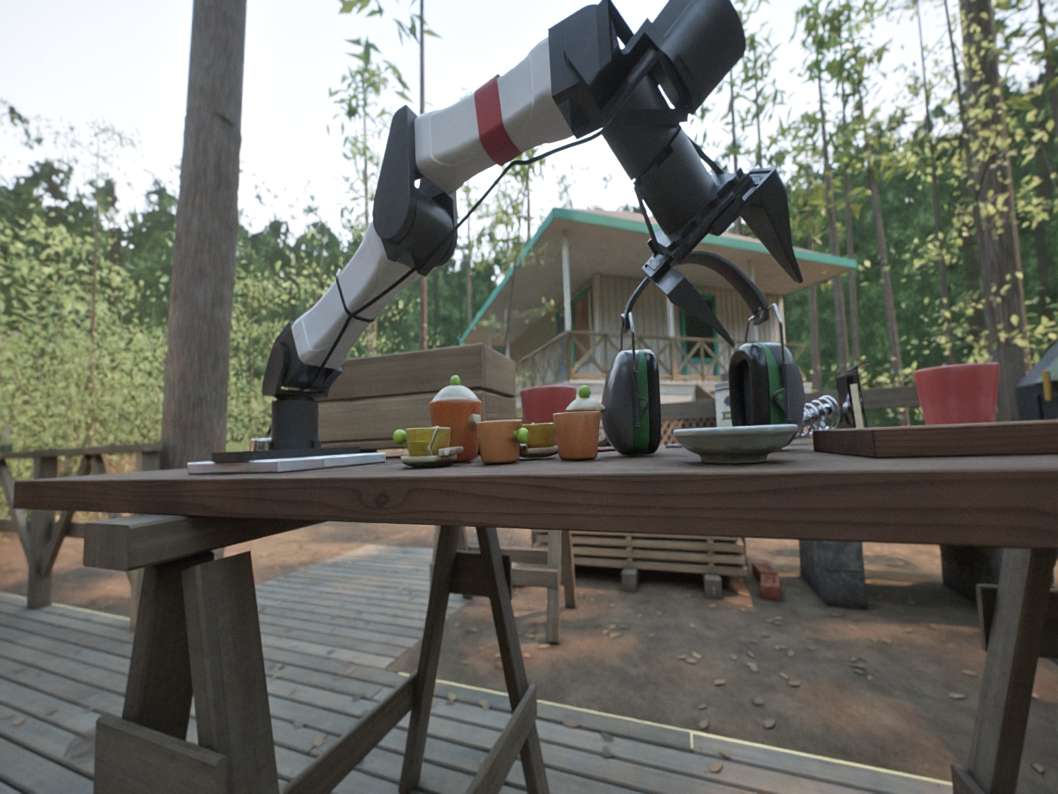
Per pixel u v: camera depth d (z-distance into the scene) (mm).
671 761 1217
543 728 1380
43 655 2060
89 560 438
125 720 489
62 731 1476
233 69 2748
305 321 565
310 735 1397
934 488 226
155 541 434
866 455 329
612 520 289
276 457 546
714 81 348
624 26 372
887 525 233
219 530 494
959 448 300
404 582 2914
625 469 319
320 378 607
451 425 531
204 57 2642
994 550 2019
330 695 1619
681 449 658
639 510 283
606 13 350
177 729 535
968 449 298
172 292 2575
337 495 382
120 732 477
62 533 2690
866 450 329
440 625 1160
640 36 356
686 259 535
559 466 388
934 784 1101
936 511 225
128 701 496
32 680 1830
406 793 1131
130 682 496
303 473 462
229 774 442
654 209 391
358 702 1566
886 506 234
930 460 280
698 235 360
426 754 1288
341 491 380
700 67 337
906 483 231
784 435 306
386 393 862
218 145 2654
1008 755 700
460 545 2504
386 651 1945
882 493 234
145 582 495
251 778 460
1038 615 696
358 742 944
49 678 1841
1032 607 699
